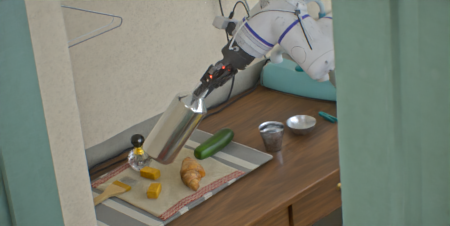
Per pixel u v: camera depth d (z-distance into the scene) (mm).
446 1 1205
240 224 2985
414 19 1256
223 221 3005
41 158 2312
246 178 3191
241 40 2810
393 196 1386
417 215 1369
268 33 2791
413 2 1248
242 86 3690
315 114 3493
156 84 3425
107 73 3280
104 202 3122
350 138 1408
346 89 1381
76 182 2477
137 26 3312
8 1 2155
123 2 3251
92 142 3310
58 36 2338
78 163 2466
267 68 3653
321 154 3272
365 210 1435
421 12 1240
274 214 3054
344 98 1390
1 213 2297
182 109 2884
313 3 3826
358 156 1408
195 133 3430
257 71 3721
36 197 2330
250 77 3705
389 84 1321
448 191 1307
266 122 3326
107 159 3346
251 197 3099
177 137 2908
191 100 2890
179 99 2891
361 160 1406
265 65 3664
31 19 2279
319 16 3787
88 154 3311
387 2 1275
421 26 1248
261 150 3324
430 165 1316
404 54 1297
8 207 2305
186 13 3433
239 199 3095
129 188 3156
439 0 1213
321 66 2737
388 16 1282
